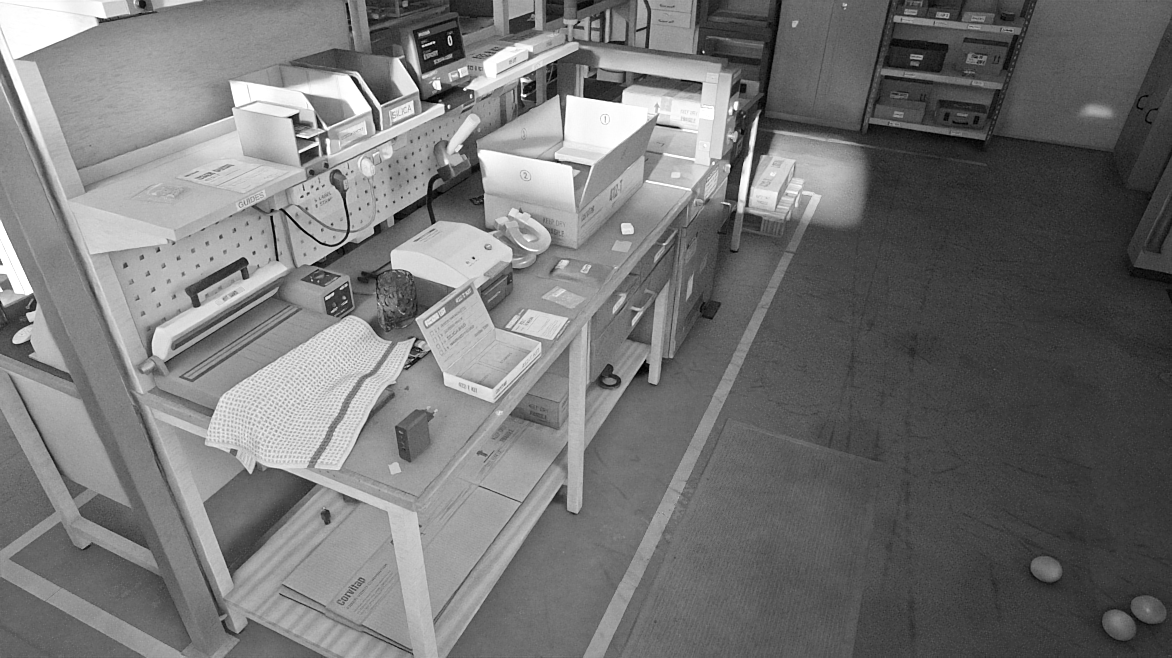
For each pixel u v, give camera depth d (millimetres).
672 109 3080
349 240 2061
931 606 2144
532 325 1796
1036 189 4862
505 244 1993
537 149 2429
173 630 2019
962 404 2937
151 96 1484
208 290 1660
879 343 3288
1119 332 3414
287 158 1450
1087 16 5186
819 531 2365
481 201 2395
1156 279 3834
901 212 4495
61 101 1330
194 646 1959
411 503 1313
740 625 2071
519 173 2065
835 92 5695
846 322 3428
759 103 5873
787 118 5966
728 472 2578
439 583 1948
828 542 2328
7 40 1152
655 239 2251
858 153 5358
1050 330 3414
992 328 3416
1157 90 4776
